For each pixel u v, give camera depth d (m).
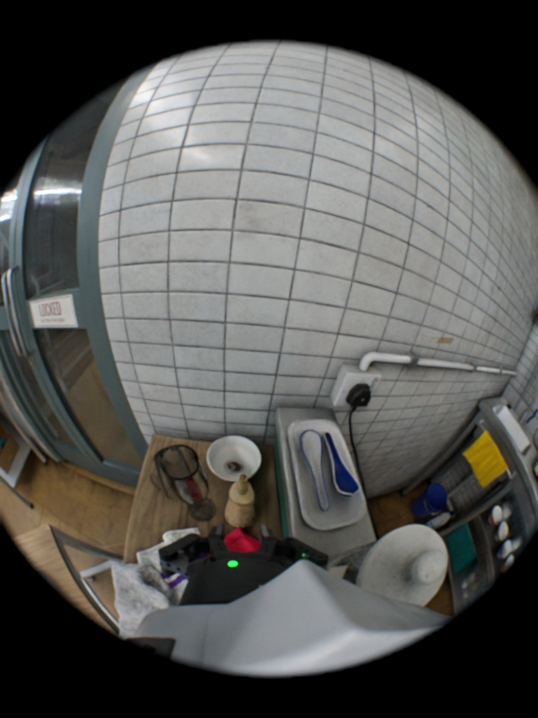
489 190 0.149
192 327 0.341
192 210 0.237
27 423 0.508
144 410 0.442
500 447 0.406
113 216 0.211
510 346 0.446
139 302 0.304
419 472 0.927
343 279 0.314
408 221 0.252
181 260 0.277
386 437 0.590
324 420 0.397
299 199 0.241
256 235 0.269
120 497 0.772
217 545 0.117
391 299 0.336
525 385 0.452
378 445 0.611
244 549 0.266
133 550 0.203
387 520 0.862
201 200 0.230
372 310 0.347
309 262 0.297
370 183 0.220
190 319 0.333
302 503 0.249
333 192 0.234
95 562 0.339
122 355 0.355
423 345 0.399
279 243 0.279
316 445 0.339
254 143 0.182
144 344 0.348
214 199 0.232
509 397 0.566
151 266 0.274
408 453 0.706
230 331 0.351
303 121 0.157
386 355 0.380
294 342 0.372
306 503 0.254
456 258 0.282
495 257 0.260
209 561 0.095
